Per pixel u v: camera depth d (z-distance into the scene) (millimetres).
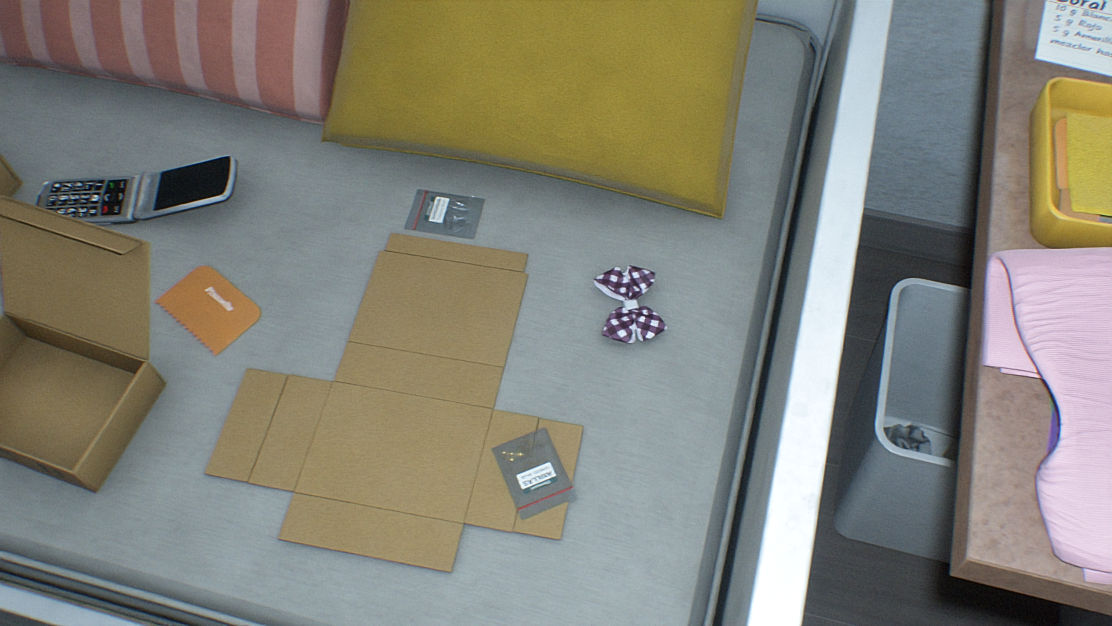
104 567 831
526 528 820
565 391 887
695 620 802
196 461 859
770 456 626
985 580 526
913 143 1321
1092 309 540
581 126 938
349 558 816
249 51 1001
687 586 811
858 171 688
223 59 1010
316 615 803
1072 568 505
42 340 914
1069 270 549
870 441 1073
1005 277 585
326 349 913
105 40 1031
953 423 1327
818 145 937
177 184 990
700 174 951
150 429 875
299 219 989
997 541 513
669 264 957
